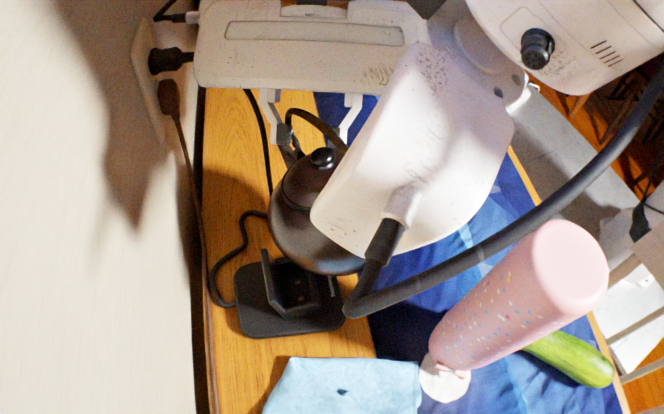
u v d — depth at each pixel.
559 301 0.208
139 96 0.321
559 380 0.401
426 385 0.398
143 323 0.274
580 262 0.220
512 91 0.171
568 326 0.442
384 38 0.290
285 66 0.300
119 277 0.241
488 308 0.271
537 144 0.905
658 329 0.626
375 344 0.423
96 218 0.215
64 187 0.177
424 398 0.389
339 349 0.419
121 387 0.210
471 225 0.524
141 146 0.321
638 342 0.611
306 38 0.296
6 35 0.122
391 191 0.137
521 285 0.227
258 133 0.599
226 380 0.390
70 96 0.187
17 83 0.134
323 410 0.361
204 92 0.773
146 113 0.342
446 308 0.452
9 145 0.129
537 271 0.217
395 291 0.113
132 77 0.301
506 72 0.173
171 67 0.336
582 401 0.384
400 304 0.453
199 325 0.486
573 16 0.096
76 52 0.193
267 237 0.495
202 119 0.721
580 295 0.208
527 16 0.106
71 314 0.167
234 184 0.540
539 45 0.104
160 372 0.292
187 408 0.351
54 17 0.163
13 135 0.132
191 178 0.453
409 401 0.377
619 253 0.683
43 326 0.140
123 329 0.232
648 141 1.866
